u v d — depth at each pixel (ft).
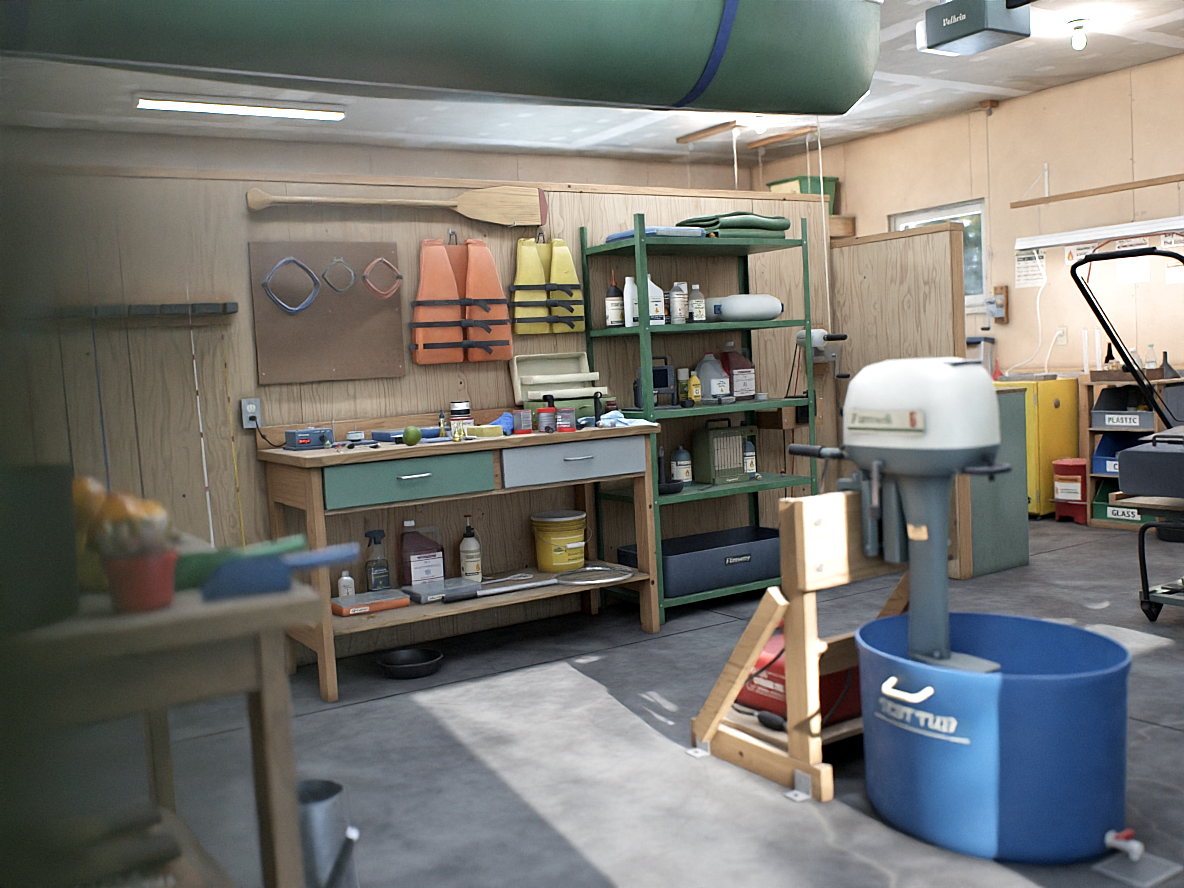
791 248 19.357
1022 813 8.126
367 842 9.253
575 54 11.310
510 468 14.357
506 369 16.492
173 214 0.358
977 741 8.212
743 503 18.990
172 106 20.457
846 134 28.110
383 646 15.621
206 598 5.056
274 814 5.132
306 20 9.780
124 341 0.171
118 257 0.170
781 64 13.154
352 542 15.325
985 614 9.908
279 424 14.730
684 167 31.083
